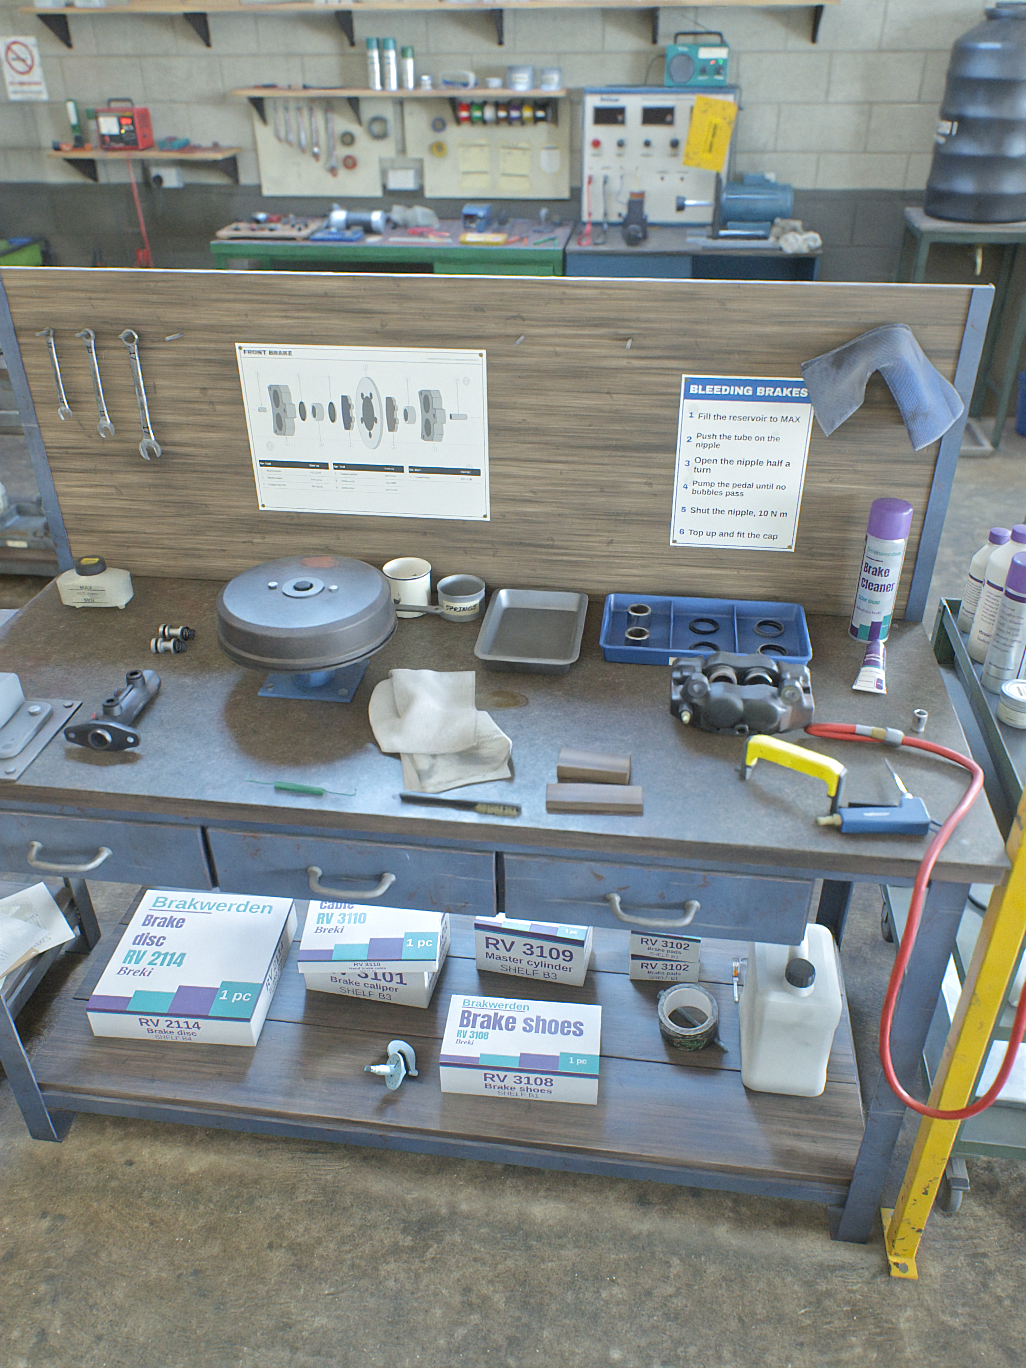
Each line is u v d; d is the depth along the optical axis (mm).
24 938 2271
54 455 1945
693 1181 1846
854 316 1629
